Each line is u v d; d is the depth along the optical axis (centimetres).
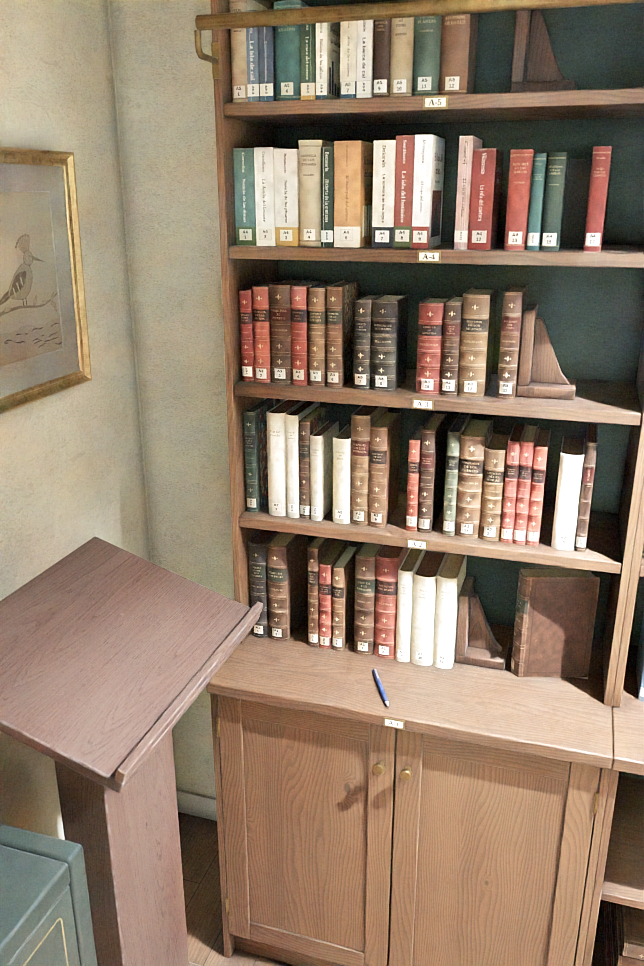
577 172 155.2
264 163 158.6
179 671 145.4
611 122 159.7
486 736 160.6
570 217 158.0
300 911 194.4
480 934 180.0
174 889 175.7
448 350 159.4
